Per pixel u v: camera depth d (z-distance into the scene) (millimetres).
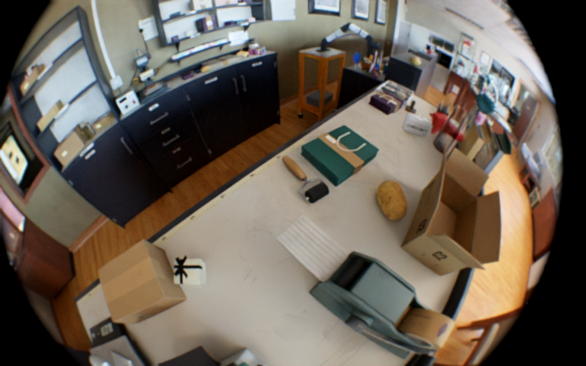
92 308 179
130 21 639
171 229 387
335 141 511
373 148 487
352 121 638
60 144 564
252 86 1517
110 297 180
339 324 236
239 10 1173
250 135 1970
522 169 1040
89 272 862
